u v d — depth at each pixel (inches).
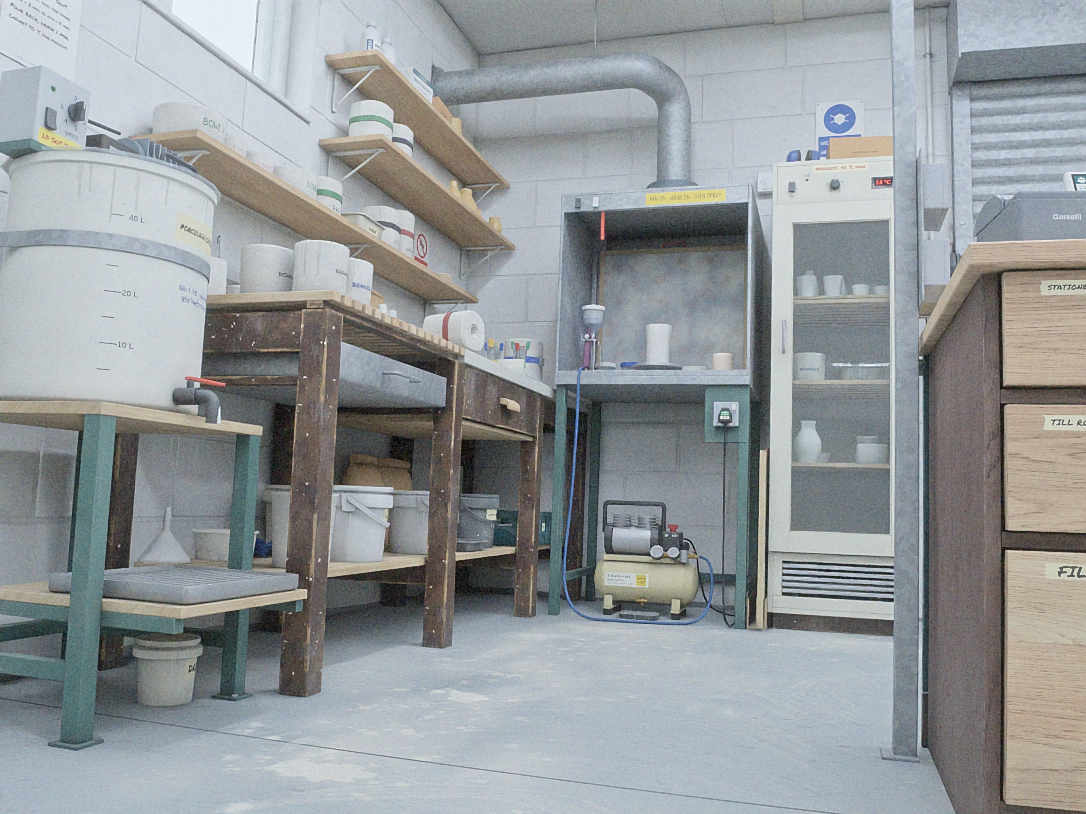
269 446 111.28
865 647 113.83
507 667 92.00
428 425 112.89
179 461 95.41
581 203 140.42
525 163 171.46
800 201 133.72
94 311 63.99
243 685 73.70
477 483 167.33
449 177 163.37
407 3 146.20
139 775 52.20
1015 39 134.92
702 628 126.94
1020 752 41.36
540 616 133.66
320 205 106.12
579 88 149.88
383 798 50.48
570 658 98.74
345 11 127.39
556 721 70.10
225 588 61.92
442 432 104.50
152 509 91.55
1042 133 143.21
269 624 108.43
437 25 157.60
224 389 94.06
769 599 128.97
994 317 44.47
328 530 78.08
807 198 133.47
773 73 159.36
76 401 63.32
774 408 130.88
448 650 100.78
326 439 77.70
